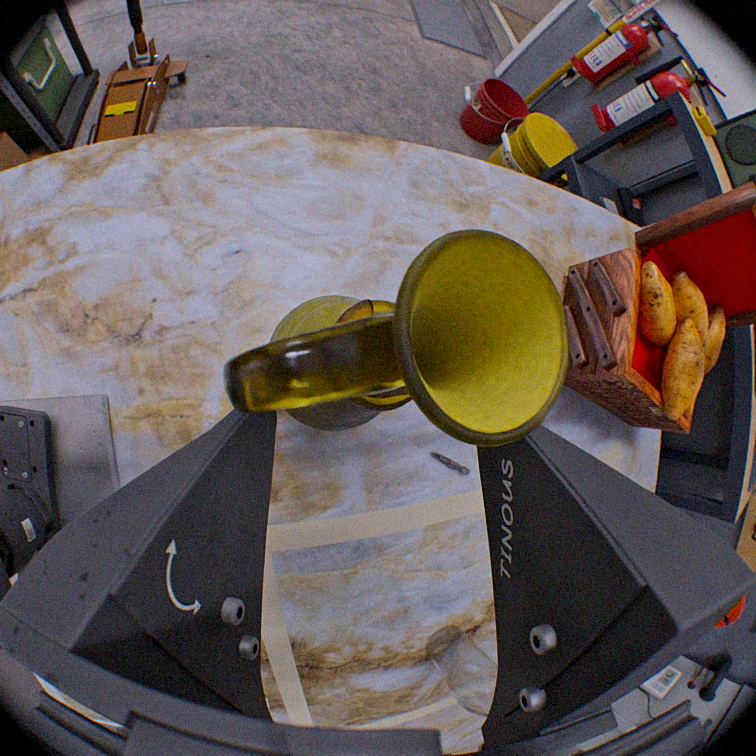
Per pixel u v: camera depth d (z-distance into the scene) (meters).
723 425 0.603
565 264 0.358
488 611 0.334
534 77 1.027
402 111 1.075
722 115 0.379
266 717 0.060
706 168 0.340
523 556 0.059
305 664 0.265
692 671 0.438
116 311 0.213
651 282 0.251
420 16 1.095
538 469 0.056
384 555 0.289
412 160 0.291
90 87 0.619
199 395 0.238
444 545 0.309
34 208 0.174
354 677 0.282
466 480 0.314
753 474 0.376
